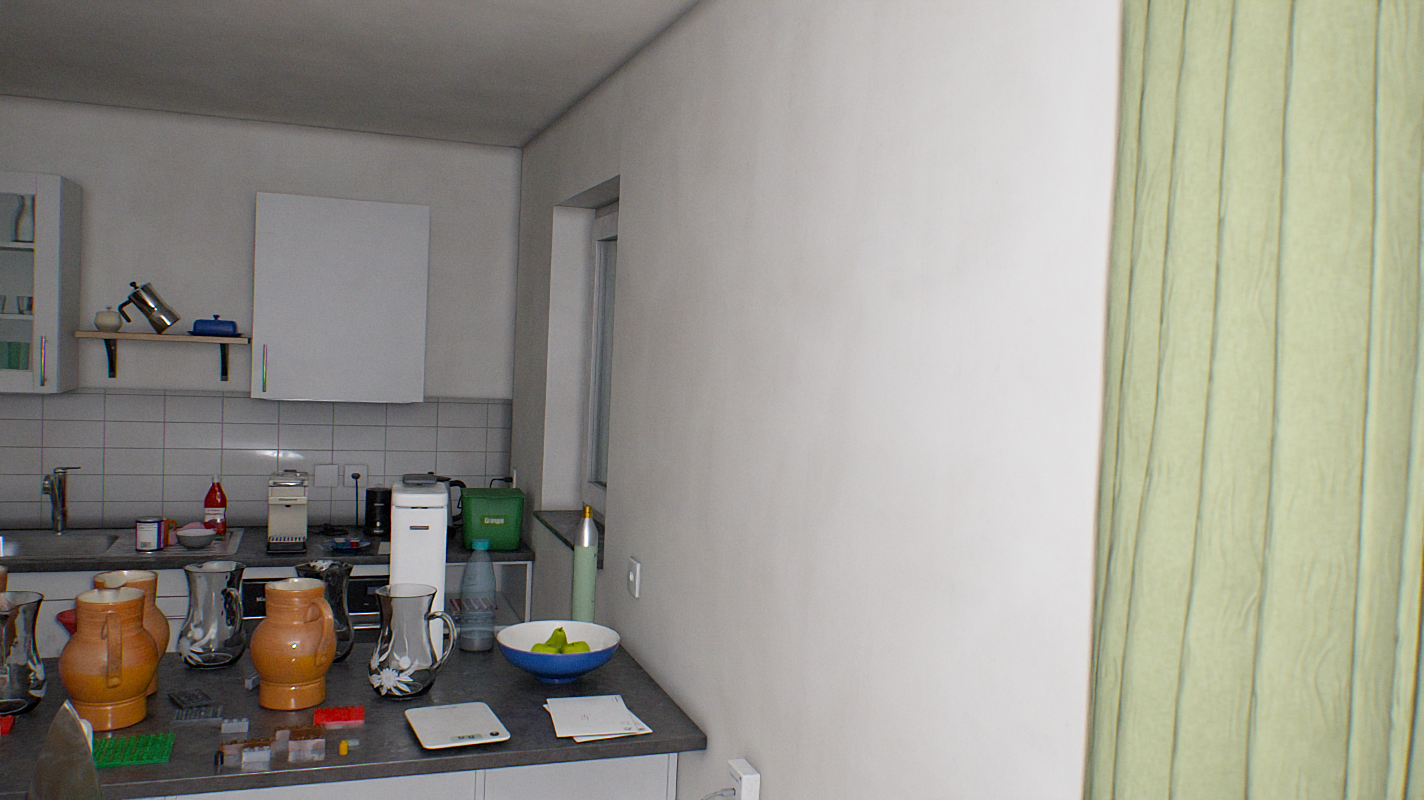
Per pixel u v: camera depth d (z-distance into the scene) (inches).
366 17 105.57
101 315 154.18
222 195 163.49
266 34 113.67
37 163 155.20
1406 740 24.88
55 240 144.52
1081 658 46.29
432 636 101.06
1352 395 27.07
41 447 157.35
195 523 153.32
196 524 153.30
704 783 89.19
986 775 52.48
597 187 131.37
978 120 54.64
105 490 160.48
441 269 174.86
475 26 106.92
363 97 143.29
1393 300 25.17
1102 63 46.06
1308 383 27.17
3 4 106.93
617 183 127.05
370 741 83.94
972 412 54.44
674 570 97.98
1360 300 26.96
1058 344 48.29
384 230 158.35
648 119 109.64
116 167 158.56
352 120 160.07
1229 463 28.60
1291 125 27.26
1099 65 46.23
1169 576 30.61
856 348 66.27
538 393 159.19
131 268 160.07
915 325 59.84
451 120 156.41
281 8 103.86
